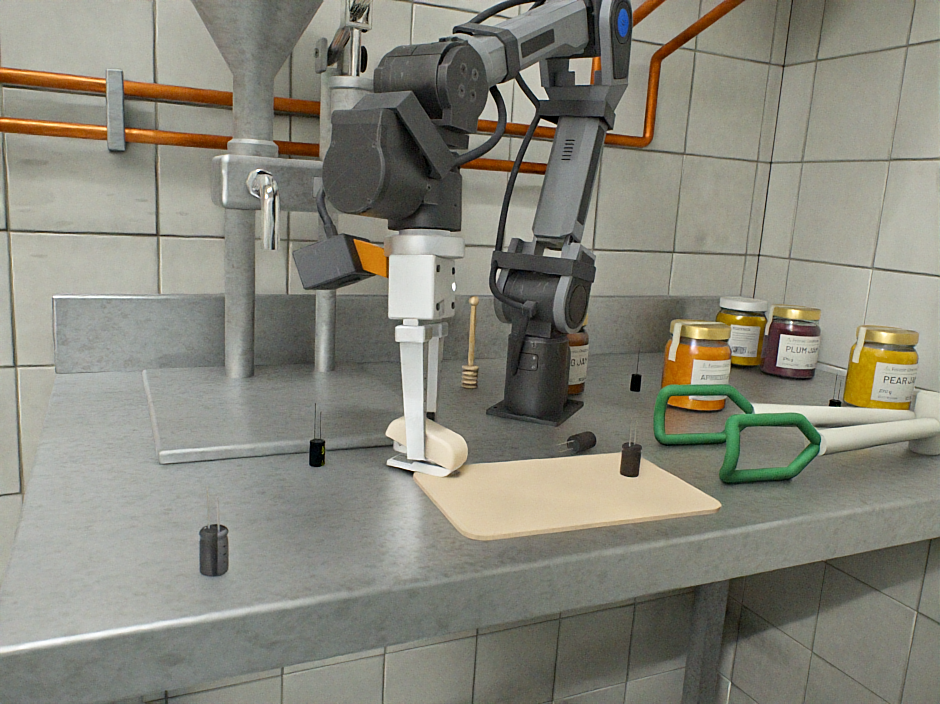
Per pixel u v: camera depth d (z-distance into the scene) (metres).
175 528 0.504
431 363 0.644
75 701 0.384
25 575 0.434
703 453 0.728
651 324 1.215
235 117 0.737
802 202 1.225
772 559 0.579
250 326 0.855
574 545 0.514
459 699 1.230
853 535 0.613
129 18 0.855
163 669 0.399
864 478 0.685
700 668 1.337
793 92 1.235
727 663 1.403
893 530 0.634
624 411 0.862
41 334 0.880
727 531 0.555
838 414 0.762
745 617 1.360
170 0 0.868
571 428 0.784
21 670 0.370
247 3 0.682
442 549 0.497
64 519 0.507
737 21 1.196
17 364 0.877
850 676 1.167
